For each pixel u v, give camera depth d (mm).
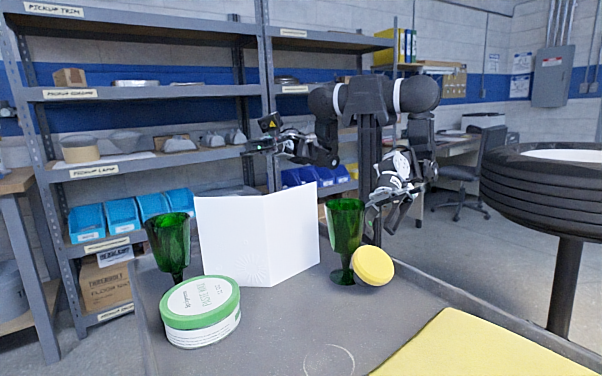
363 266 516
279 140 874
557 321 1307
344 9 2777
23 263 1360
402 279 574
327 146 1081
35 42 1693
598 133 3834
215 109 2293
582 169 937
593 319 1594
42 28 1674
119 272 1720
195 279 519
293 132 2427
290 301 530
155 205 2012
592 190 914
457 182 3571
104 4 1828
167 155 1740
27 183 1354
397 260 584
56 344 1489
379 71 3139
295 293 553
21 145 1731
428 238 2614
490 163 1203
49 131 1770
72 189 1892
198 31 1917
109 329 1699
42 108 1737
